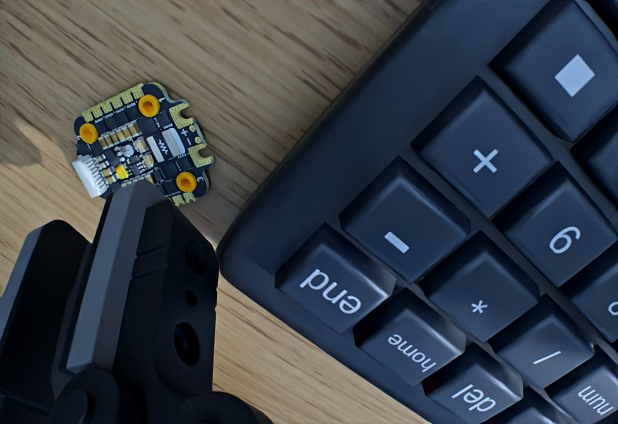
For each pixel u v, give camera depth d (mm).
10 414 61
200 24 91
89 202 120
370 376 104
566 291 82
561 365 87
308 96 94
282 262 93
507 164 70
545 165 69
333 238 85
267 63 92
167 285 64
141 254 70
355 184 82
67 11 94
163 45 94
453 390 94
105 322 58
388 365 94
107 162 109
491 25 66
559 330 83
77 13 93
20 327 68
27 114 109
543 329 84
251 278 96
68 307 80
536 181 76
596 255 75
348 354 102
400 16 83
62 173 117
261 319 128
